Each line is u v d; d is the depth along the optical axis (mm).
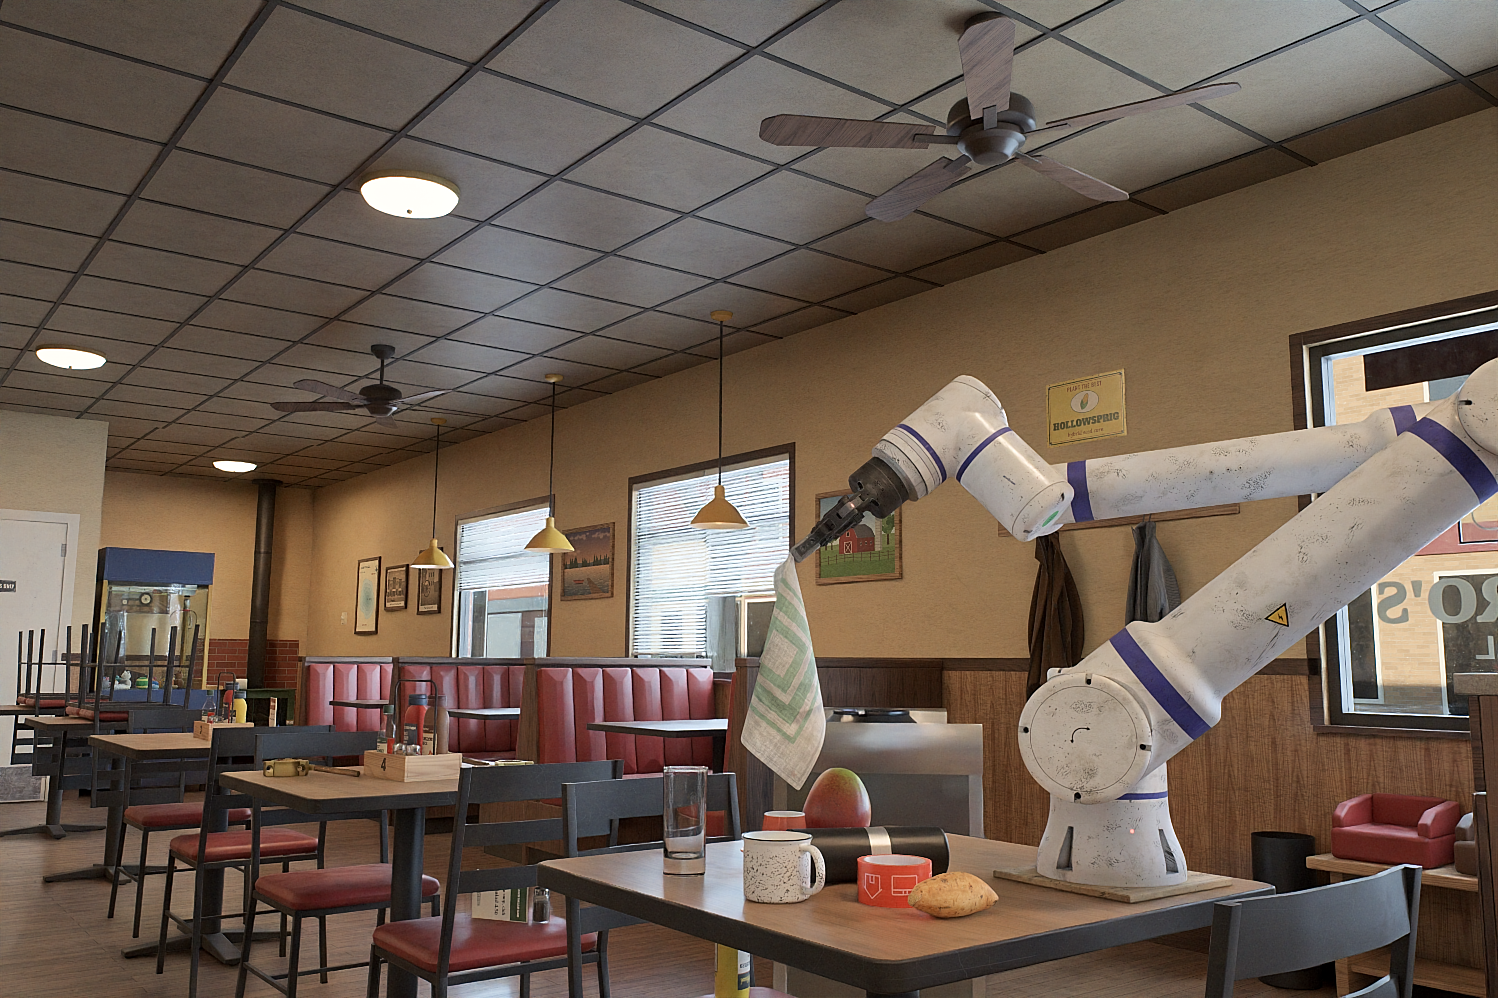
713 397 7275
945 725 3351
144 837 4626
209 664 12191
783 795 3372
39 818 7917
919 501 5828
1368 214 4223
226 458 11031
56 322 6602
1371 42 3533
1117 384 4983
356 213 4953
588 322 6516
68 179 4625
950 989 3263
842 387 6350
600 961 2687
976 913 1459
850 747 3365
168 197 4798
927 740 3350
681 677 6811
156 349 7144
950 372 5742
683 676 6825
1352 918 1226
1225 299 4631
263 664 12128
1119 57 3632
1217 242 4680
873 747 3360
